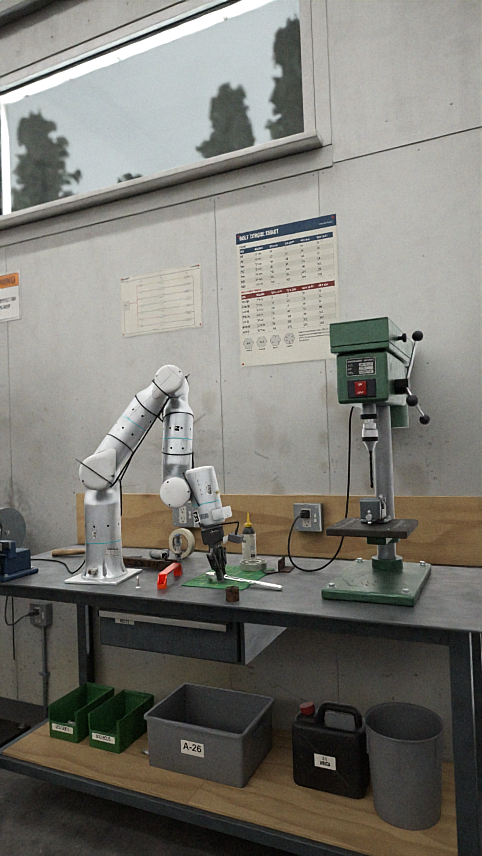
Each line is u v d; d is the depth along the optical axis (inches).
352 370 64.02
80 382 105.80
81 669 102.12
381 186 82.45
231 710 85.47
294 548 87.27
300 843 63.60
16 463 112.55
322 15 85.94
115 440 73.86
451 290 78.37
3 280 114.02
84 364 105.41
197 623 66.27
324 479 85.94
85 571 75.94
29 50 111.56
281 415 88.90
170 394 75.06
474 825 53.82
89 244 104.99
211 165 90.60
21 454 111.99
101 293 103.80
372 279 82.97
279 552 88.31
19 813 82.41
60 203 103.31
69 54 107.08
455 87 78.26
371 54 83.22
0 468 114.38
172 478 71.54
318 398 86.37
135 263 100.64
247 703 84.38
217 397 93.67
